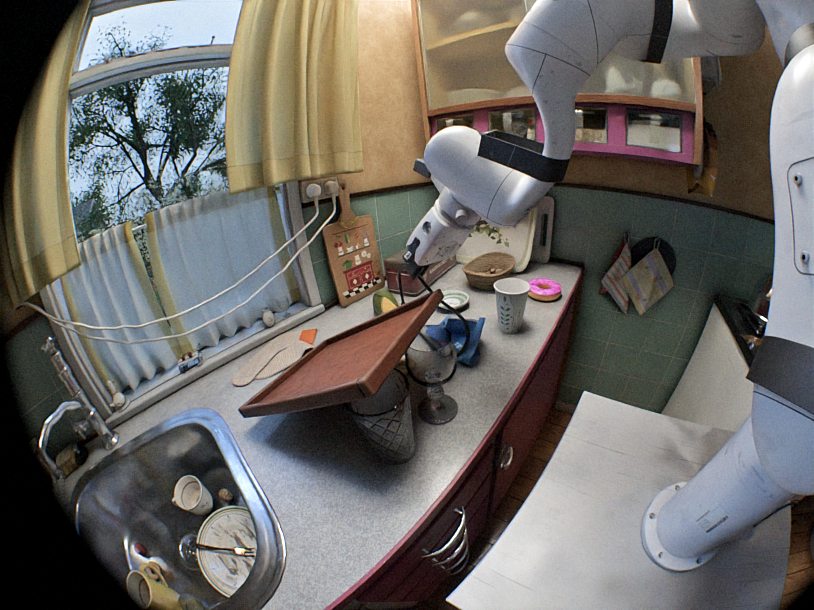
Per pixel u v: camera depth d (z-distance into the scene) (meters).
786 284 0.055
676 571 0.086
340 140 0.539
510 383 0.448
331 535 0.183
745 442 0.095
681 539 0.104
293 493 0.225
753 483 0.066
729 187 0.570
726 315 0.551
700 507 0.105
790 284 0.052
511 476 0.724
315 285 0.660
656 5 0.114
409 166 0.899
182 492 0.183
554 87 0.188
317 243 0.653
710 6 0.075
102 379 0.158
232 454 0.248
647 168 0.725
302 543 0.161
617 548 0.145
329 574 0.133
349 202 0.694
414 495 0.254
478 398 0.418
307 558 0.144
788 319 0.052
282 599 0.078
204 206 0.388
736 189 0.555
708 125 0.441
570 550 0.158
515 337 0.577
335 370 0.316
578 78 0.186
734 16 0.065
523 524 0.198
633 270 0.823
